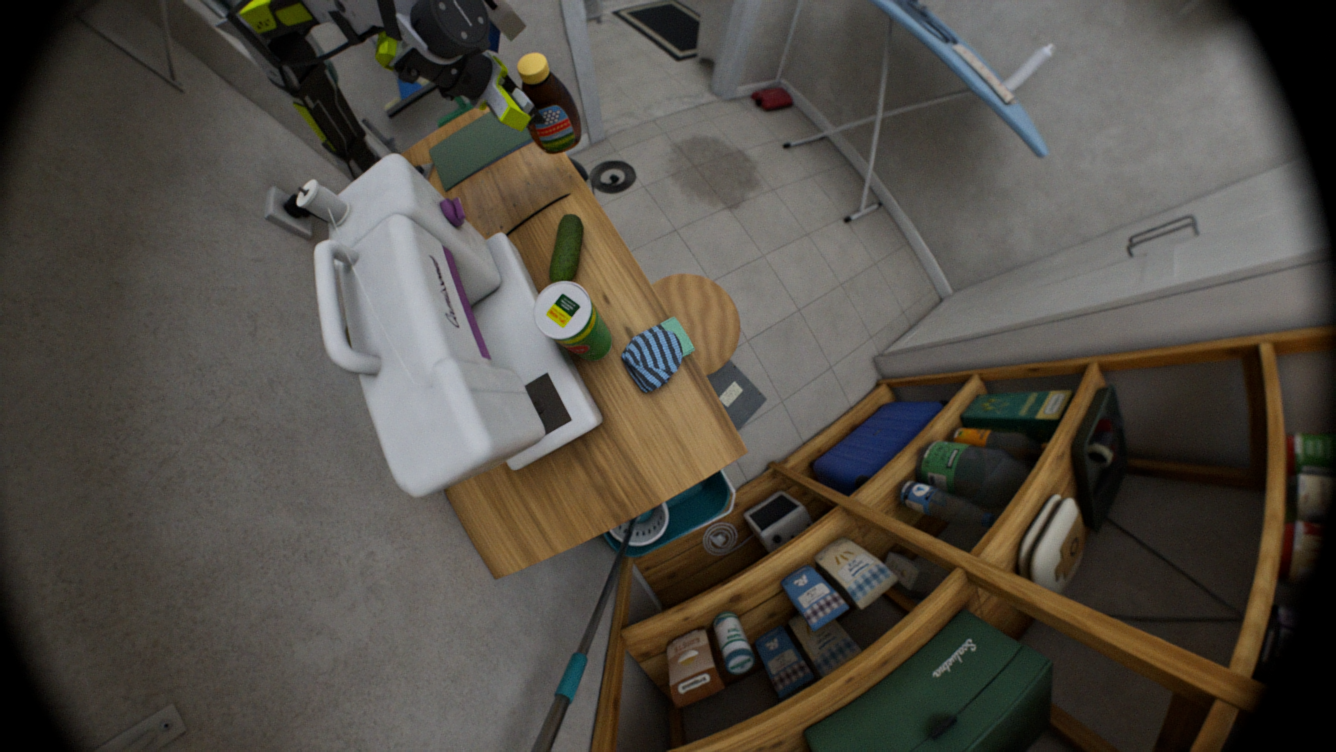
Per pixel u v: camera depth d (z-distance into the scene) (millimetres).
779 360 1218
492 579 421
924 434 651
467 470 174
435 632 262
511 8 153
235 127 183
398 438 168
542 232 486
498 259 405
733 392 1102
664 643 595
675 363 443
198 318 140
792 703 264
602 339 382
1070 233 526
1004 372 574
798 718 254
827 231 1291
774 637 563
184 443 106
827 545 623
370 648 179
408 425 169
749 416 1093
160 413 91
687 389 456
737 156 1337
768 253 1272
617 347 463
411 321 177
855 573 483
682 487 440
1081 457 267
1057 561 222
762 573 617
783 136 1362
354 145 310
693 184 1313
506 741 220
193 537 88
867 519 535
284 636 116
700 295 783
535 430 261
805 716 254
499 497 437
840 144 1331
